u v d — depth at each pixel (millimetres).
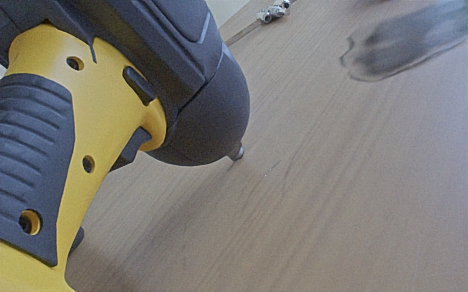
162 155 233
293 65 384
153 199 311
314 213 193
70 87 149
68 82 149
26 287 96
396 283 140
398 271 143
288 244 186
